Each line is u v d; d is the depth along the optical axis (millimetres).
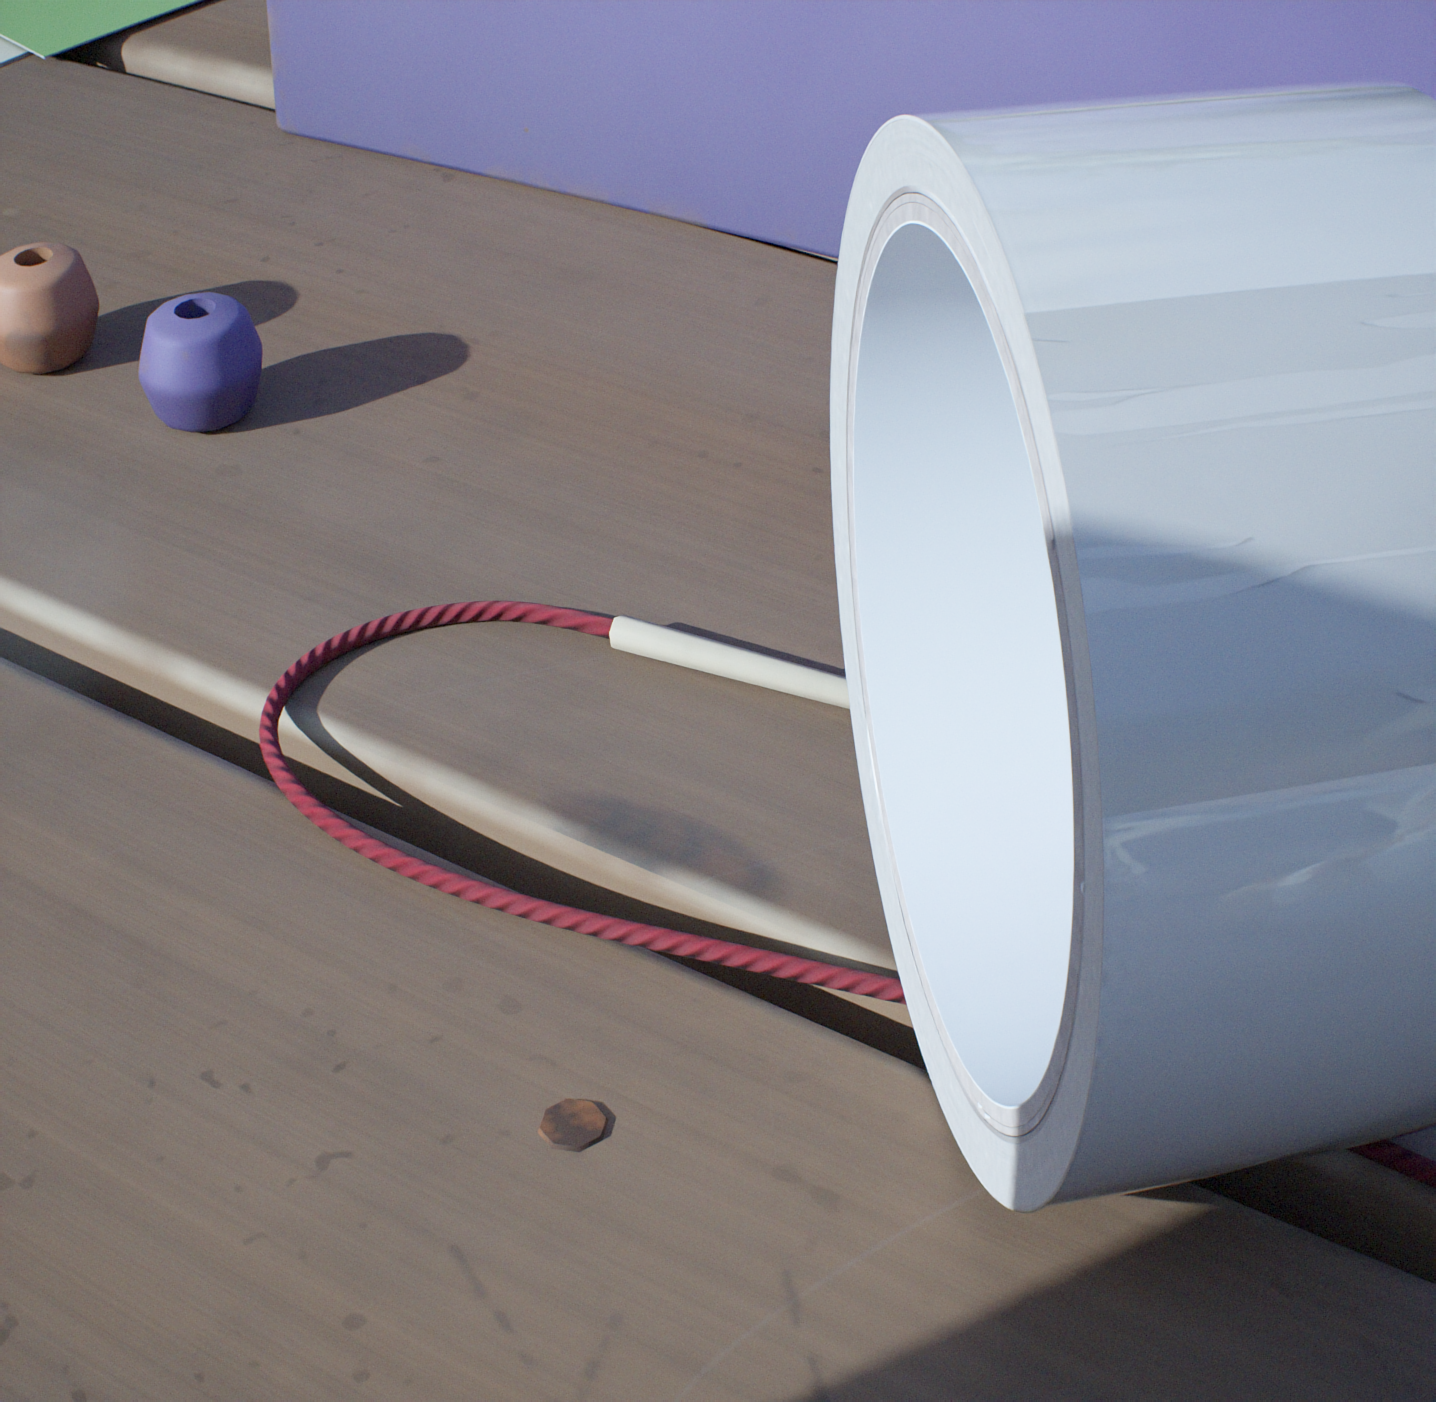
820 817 316
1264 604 209
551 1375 249
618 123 437
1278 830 211
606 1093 280
